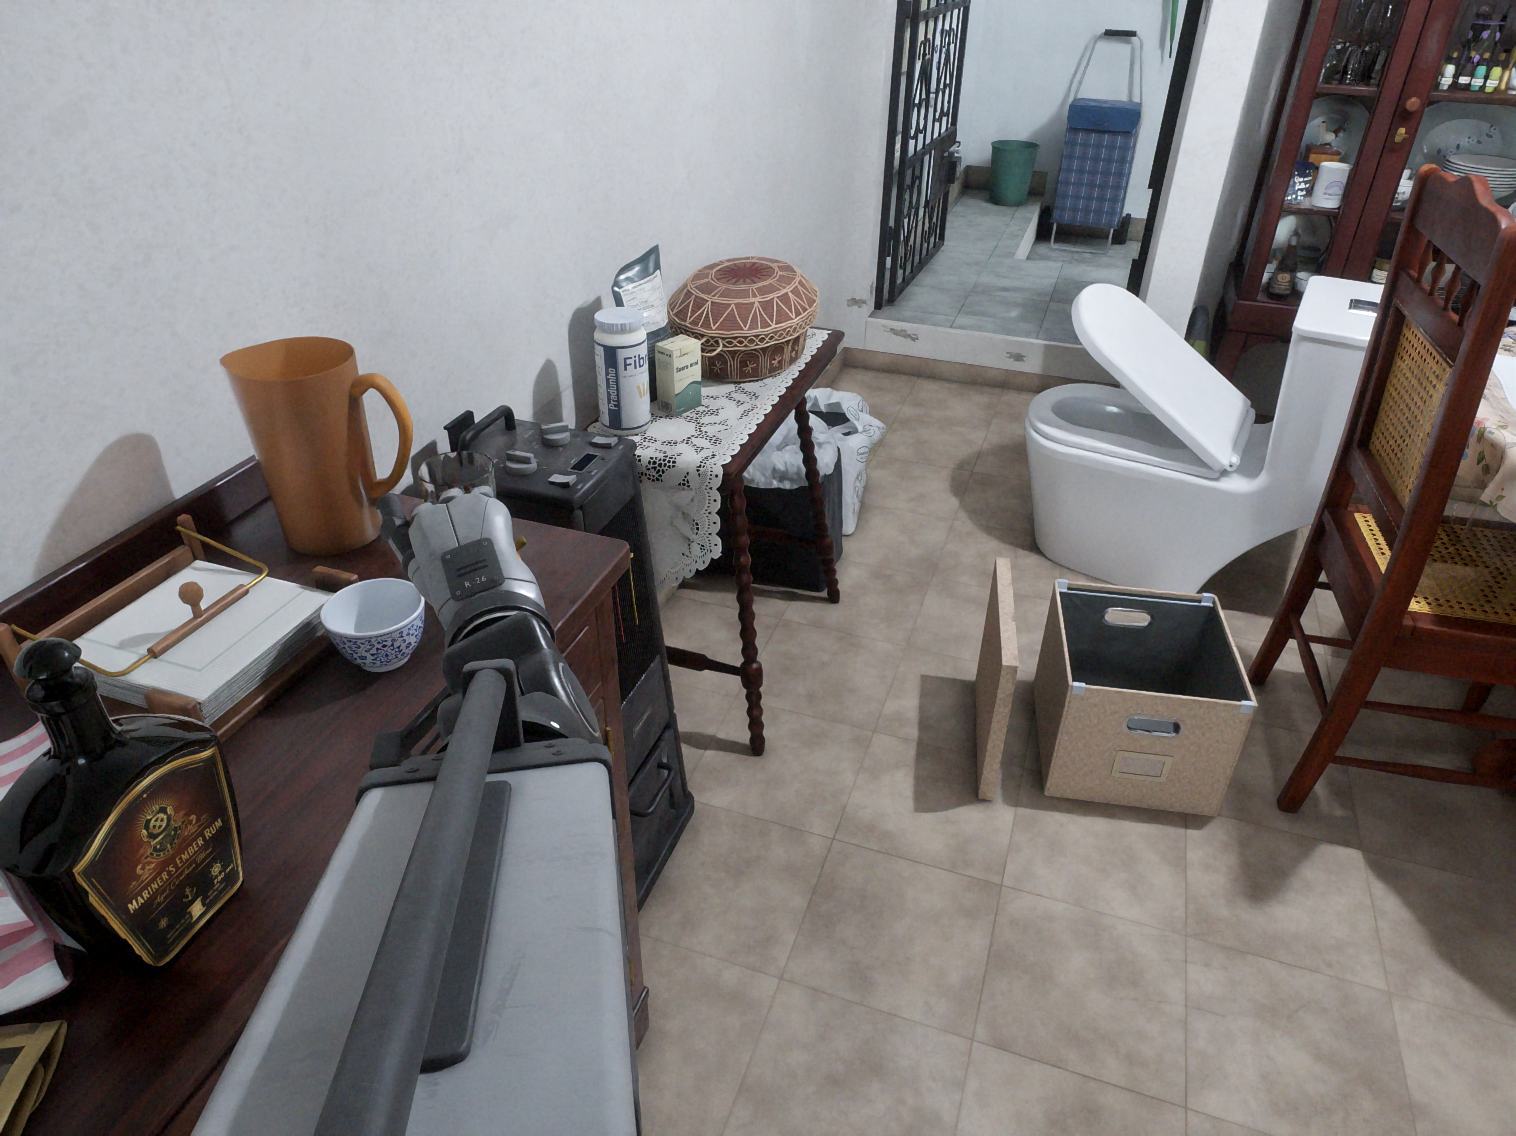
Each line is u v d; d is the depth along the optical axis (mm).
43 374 896
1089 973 1620
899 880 1769
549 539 1070
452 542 654
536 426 1483
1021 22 4890
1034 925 1695
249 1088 220
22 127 839
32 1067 559
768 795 1933
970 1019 1550
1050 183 5214
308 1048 232
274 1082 221
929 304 3781
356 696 856
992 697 1855
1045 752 1974
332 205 1184
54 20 847
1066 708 1824
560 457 1401
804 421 2139
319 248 1178
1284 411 2157
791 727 2093
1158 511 2402
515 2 1442
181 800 615
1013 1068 1485
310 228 1159
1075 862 1808
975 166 5283
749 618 1905
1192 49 2993
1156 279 2697
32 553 918
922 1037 1524
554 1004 243
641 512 1508
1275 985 1607
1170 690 2171
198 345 1045
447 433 1486
